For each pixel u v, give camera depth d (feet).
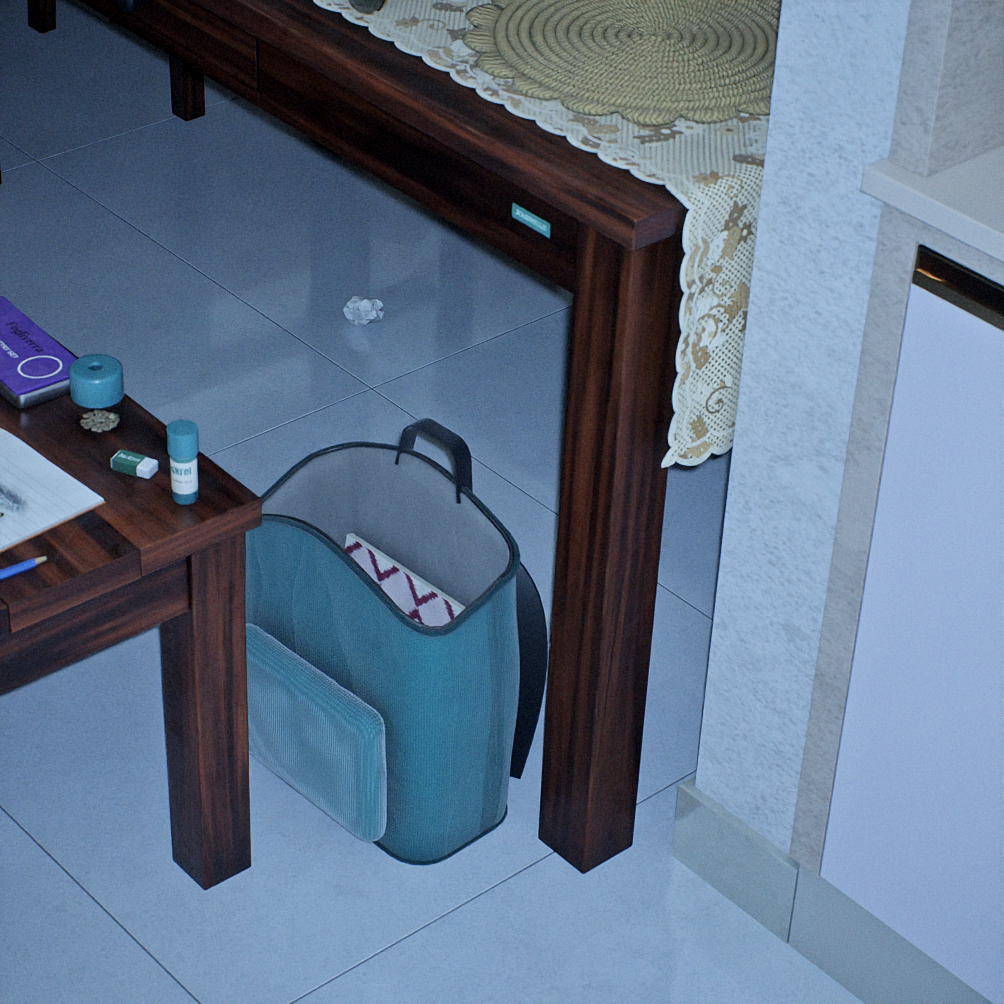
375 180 12.103
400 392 10.521
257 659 8.069
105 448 7.436
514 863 8.166
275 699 8.061
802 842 7.612
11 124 12.446
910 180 6.238
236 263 11.375
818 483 7.062
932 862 7.172
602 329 7.023
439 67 7.377
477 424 10.340
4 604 6.788
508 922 7.939
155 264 11.338
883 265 6.468
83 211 11.727
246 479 9.940
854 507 6.887
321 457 8.253
